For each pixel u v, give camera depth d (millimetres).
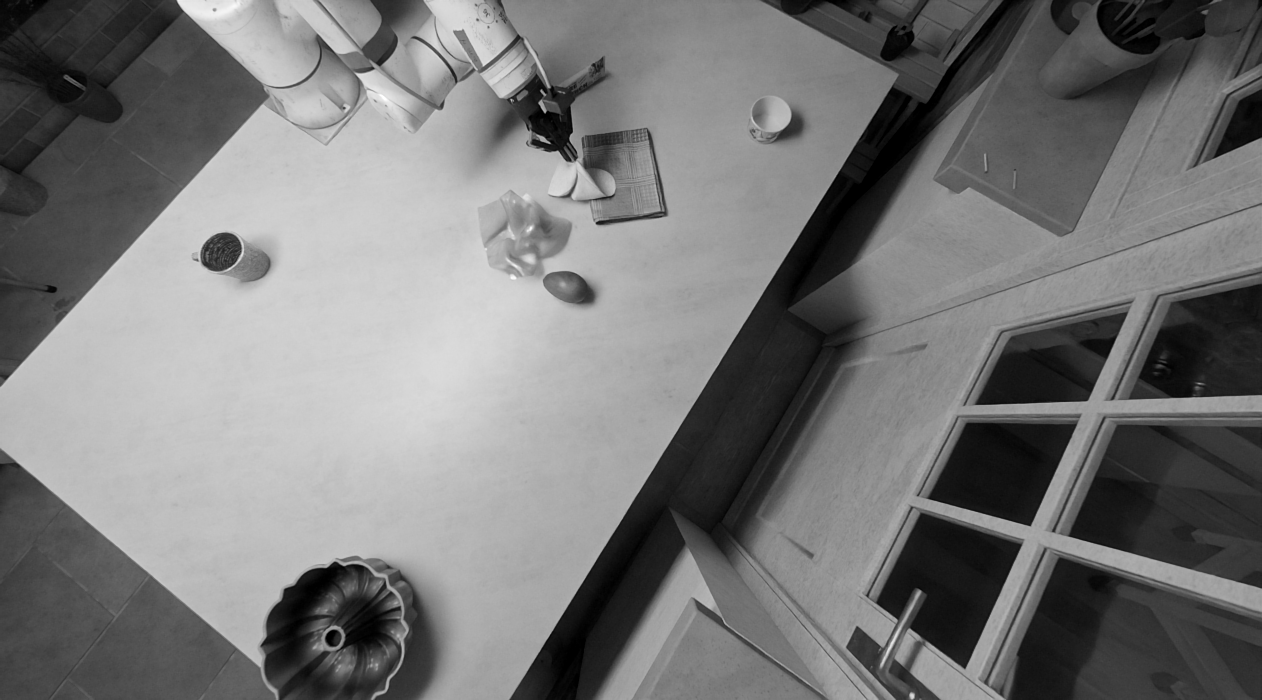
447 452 917
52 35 1788
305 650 825
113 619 1584
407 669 840
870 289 1324
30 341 1779
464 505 896
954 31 1456
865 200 1649
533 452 916
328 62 989
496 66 755
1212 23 593
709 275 989
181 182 1913
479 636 850
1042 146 833
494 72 763
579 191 976
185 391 943
